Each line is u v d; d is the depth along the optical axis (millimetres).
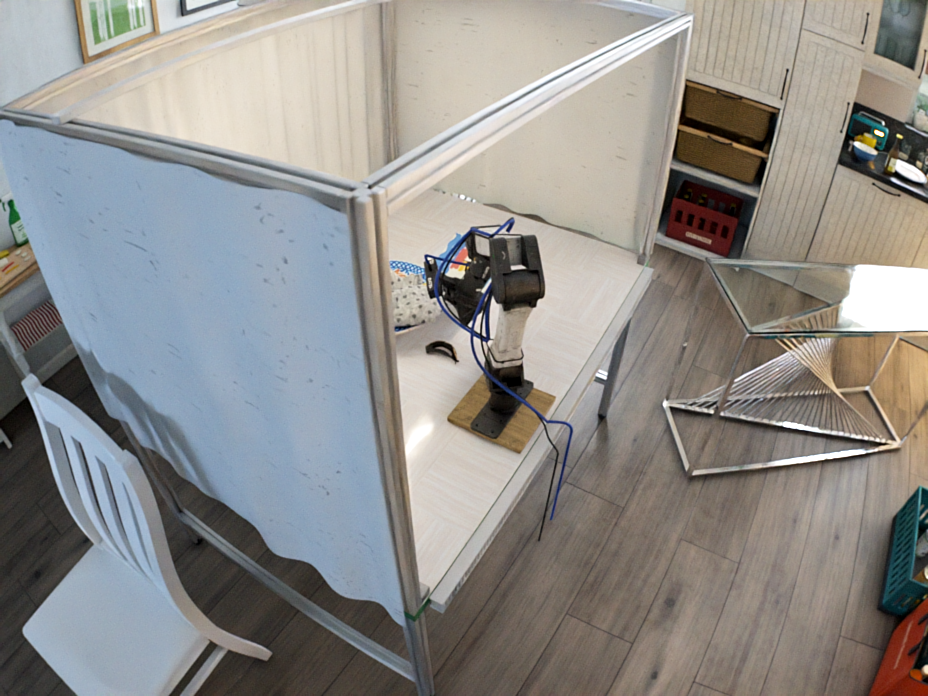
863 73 2639
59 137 682
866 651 1591
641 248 1918
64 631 1180
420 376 1521
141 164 581
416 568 952
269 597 1804
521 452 1349
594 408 2490
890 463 2232
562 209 2045
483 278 1411
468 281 1421
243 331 671
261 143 1671
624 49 957
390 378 649
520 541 2017
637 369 2671
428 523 1204
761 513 2083
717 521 2065
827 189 2691
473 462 1325
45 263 1034
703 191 3464
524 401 1326
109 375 1138
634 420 2443
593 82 1712
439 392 1481
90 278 902
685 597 1837
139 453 1564
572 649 1711
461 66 1902
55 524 1896
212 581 1824
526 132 1934
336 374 637
